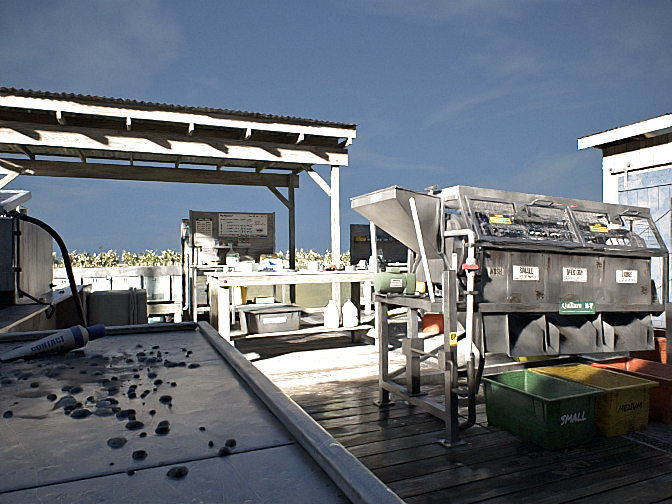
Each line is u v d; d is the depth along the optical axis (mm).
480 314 2733
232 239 7990
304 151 6375
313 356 4853
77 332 446
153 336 527
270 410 265
